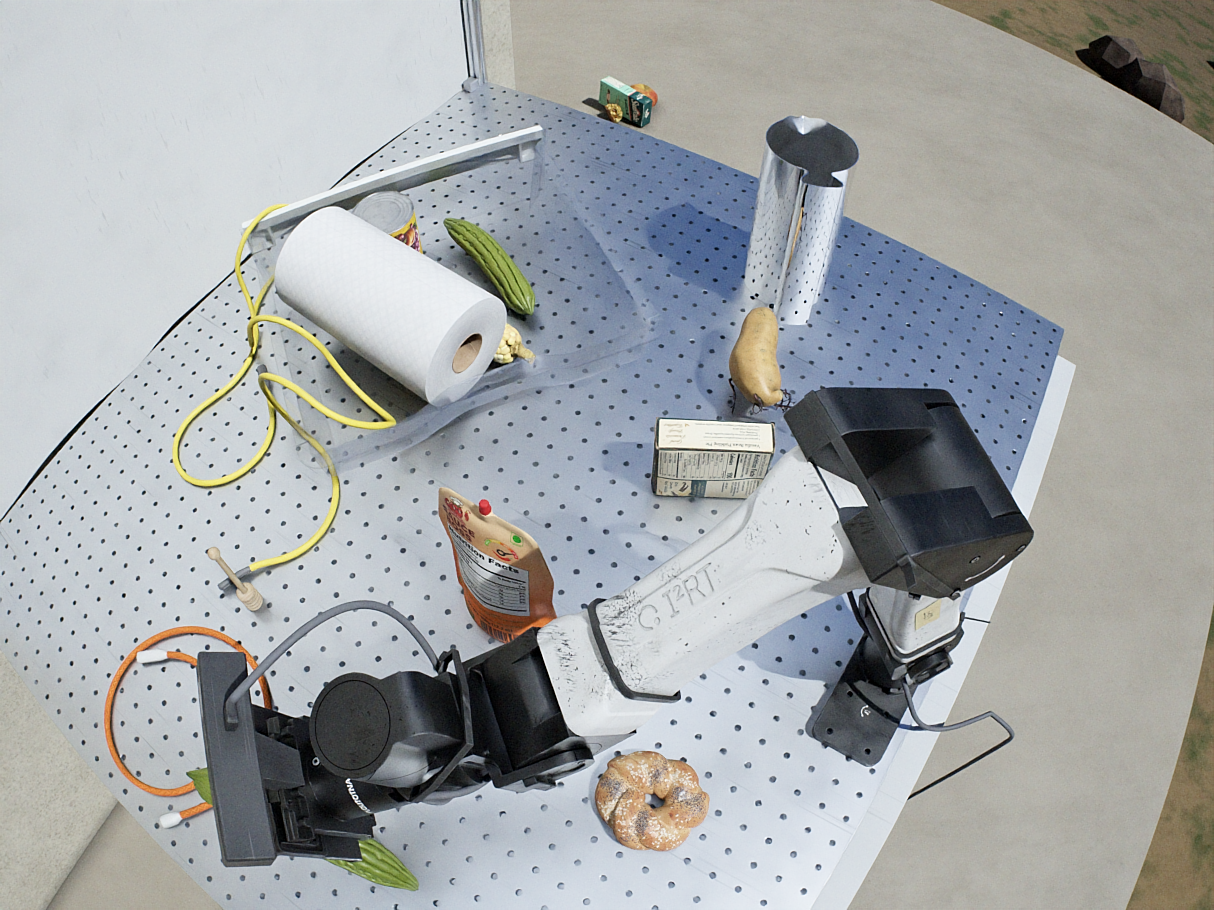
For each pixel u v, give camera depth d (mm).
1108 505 1669
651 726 710
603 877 648
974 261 2069
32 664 707
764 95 2455
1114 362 1899
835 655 745
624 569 791
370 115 1084
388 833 650
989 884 1246
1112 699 1425
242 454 853
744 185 1093
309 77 940
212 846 629
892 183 2231
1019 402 906
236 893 607
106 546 787
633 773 660
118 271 828
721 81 2493
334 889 620
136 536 795
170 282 919
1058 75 2733
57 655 715
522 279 939
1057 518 1651
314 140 1013
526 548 606
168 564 780
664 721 713
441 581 781
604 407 890
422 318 766
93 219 756
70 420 862
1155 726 1386
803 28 2740
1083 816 1300
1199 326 1997
